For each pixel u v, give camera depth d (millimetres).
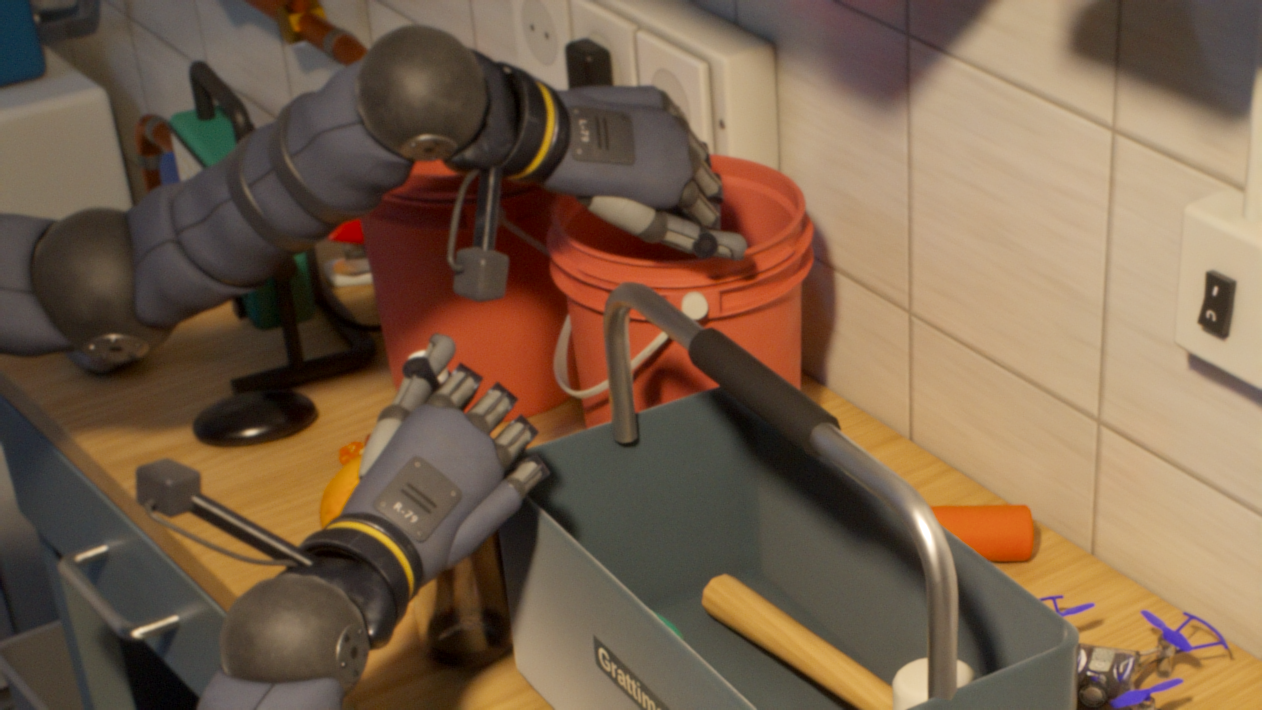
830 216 1761
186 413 1825
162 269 1511
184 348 1908
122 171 2846
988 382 1681
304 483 1743
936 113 1614
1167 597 1609
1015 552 1629
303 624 1220
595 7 1815
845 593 1528
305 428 1806
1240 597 1548
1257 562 1522
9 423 1924
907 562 1445
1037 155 1546
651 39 1765
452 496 1330
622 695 1403
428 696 1532
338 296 1977
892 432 1790
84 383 1864
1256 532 1512
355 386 1857
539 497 1500
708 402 1537
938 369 1724
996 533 1621
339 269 1996
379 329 1900
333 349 1905
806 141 1750
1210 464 1523
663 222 1501
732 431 1560
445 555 1330
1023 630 1358
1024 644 1362
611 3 1807
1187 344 1435
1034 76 1520
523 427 1393
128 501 1747
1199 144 1423
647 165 1474
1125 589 1618
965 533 1619
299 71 2424
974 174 1606
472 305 1743
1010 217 1592
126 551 1801
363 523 1292
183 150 1851
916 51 1607
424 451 1331
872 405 1811
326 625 1226
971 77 1570
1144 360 1536
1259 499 1498
